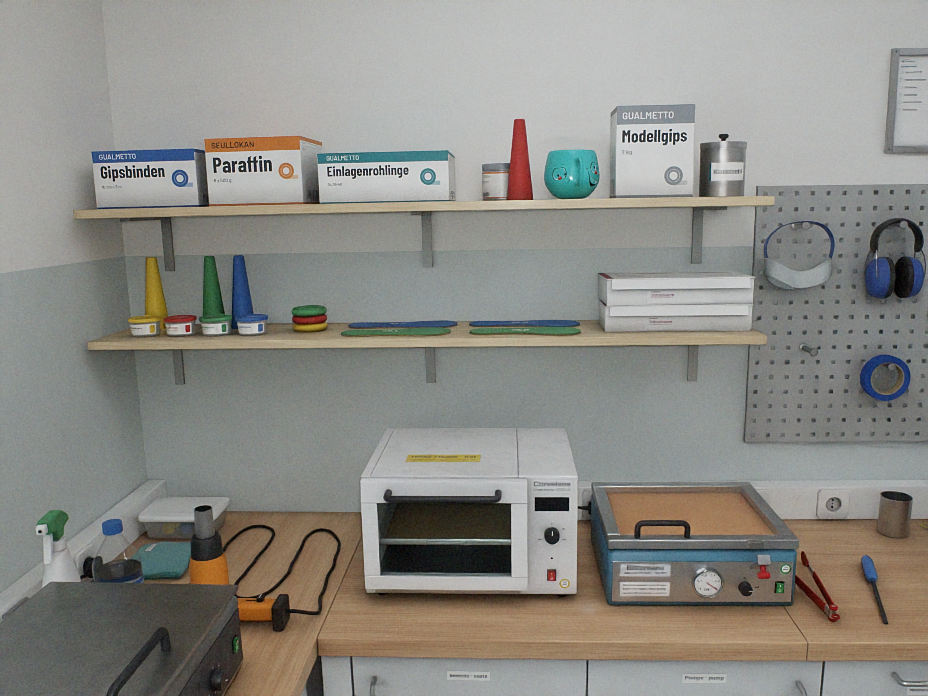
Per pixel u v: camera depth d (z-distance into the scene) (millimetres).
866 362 1908
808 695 1454
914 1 1763
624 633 1457
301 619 1529
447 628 1488
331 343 1721
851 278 1871
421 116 1873
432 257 1937
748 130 1838
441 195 1681
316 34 1849
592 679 1471
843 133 1827
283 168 1696
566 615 1527
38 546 1598
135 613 1255
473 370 1986
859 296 1878
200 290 1985
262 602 1495
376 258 1945
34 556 1584
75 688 1055
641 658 1434
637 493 1819
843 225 1868
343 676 1499
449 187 1691
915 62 1785
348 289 1963
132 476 2009
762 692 1458
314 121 1889
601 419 1992
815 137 1833
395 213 1921
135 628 1209
